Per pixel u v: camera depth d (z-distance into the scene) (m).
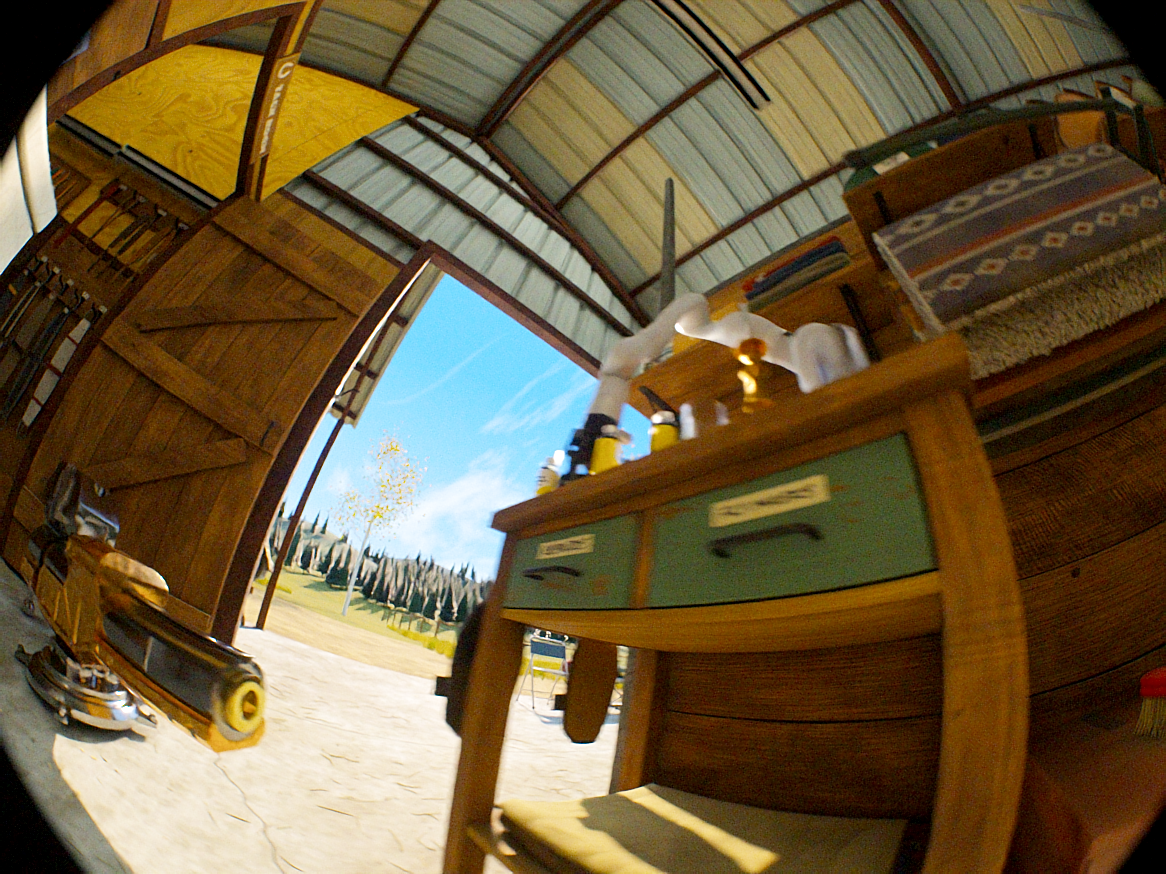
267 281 1.290
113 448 0.671
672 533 0.452
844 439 0.339
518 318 2.719
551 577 0.587
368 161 2.072
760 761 0.625
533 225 3.198
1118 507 0.268
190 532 0.888
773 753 0.617
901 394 0.290
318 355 1.451
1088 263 0.205
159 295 0.857
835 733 0.553
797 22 1.471
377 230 2.040
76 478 0.364
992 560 0.187
